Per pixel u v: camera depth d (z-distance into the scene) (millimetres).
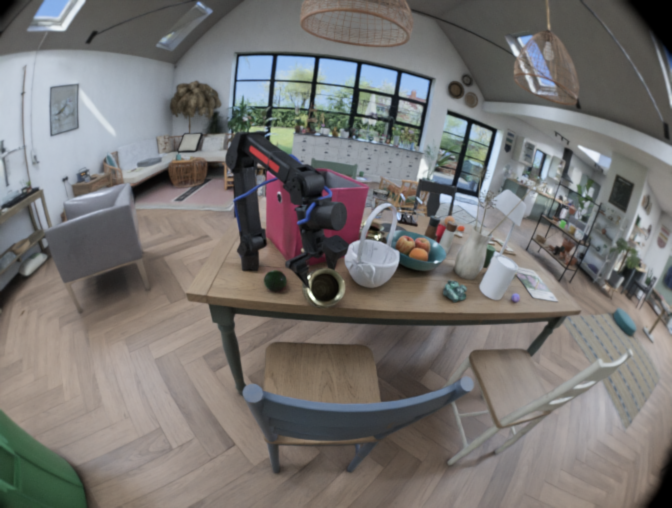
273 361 865
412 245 928
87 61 1560
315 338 1553
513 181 5115
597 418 843
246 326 1560
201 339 1408
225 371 1255
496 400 751
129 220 1344
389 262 839
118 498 490
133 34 1957
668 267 1848
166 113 4246
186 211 2983
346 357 919
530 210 5303
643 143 854
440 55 3848
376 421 337
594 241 3003
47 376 807
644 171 1442
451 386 346
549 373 1321
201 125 4750
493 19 2022
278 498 732
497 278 797
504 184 5488
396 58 4001
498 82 3381
